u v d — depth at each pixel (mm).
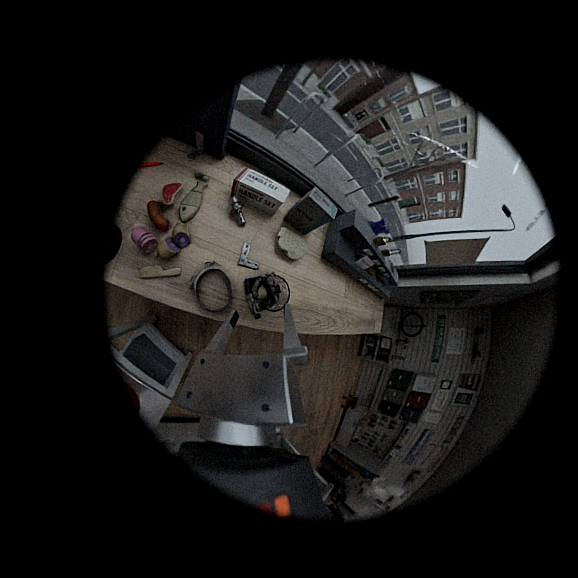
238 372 60
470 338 886
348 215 409
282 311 331
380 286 725
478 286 448
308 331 399
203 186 103
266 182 195
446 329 1251
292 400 58
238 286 236
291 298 355
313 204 254
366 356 1886
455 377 840
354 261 495
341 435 1325
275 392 55
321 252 451
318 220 310
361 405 1685
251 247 258
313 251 421
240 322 235
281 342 943
